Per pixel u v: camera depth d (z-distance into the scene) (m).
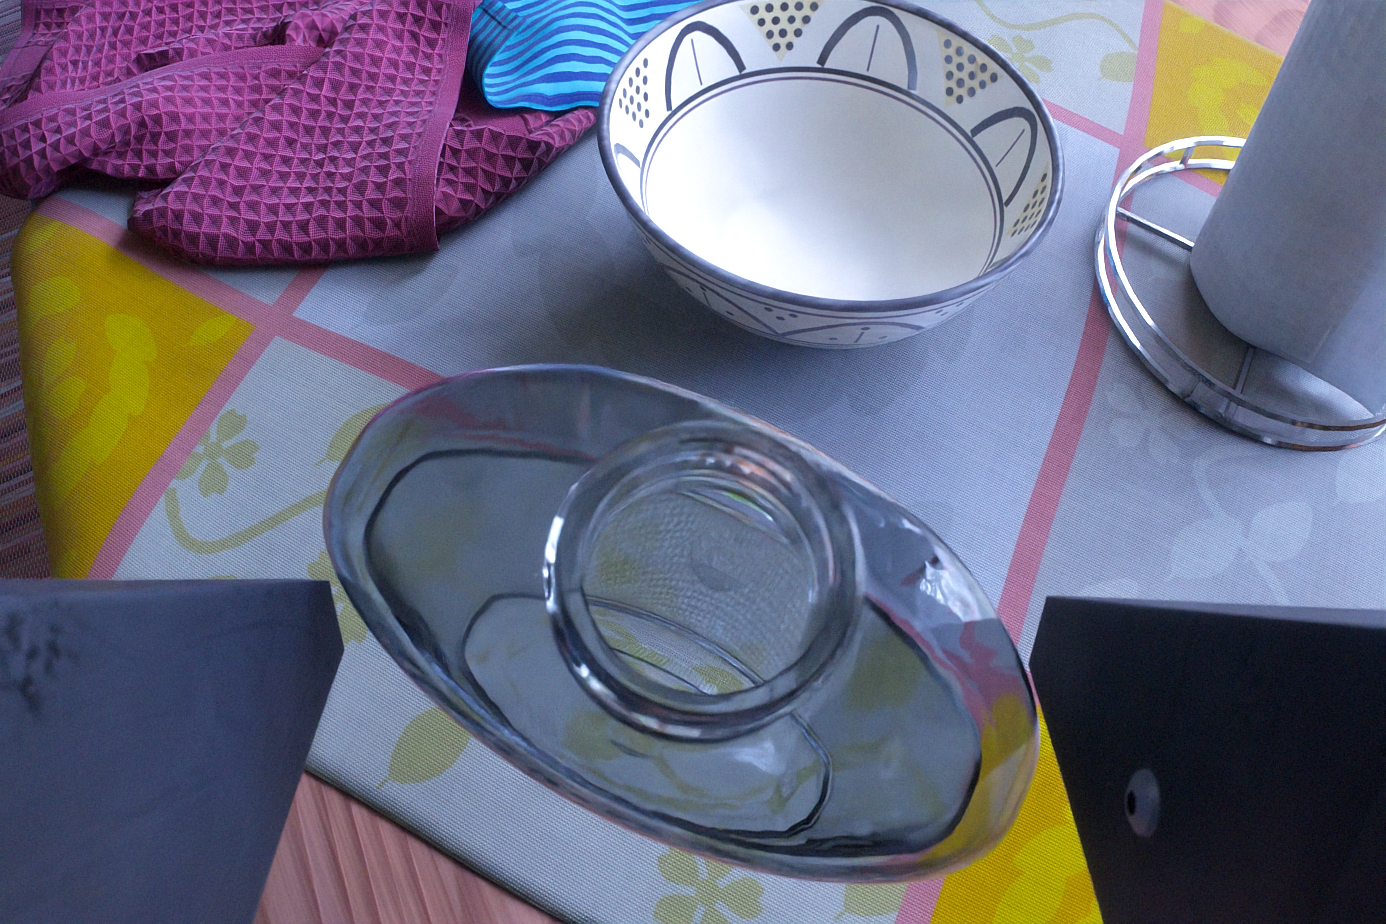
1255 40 0.555
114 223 0.449
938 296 0.345
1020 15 0.548
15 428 1.271
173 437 0.399
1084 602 0.118
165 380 0.413
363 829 0.333
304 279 0.441
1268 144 0.383
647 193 0.410
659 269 0.449
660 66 0.414
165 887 0.085
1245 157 0.404
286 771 0.115
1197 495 0.405
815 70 0.444
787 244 0.438
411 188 0.430
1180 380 0.432
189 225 0.429
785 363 0.428
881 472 0.405
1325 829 0.067
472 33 0.483
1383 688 0.062
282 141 0.444
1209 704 0.086
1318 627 0.070
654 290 0.444
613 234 0.458
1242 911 0.077
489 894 0.325
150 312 0.429
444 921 0.320
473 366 0.422
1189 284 0.459
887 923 0.324
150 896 0.082
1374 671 0.063
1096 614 0.114
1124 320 0.447
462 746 0.347
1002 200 0.409
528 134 0.466
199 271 0.442
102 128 0.433
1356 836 0.063
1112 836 0.105
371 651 0.362
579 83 0.478
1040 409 0.422
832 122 0.452
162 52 0.480
